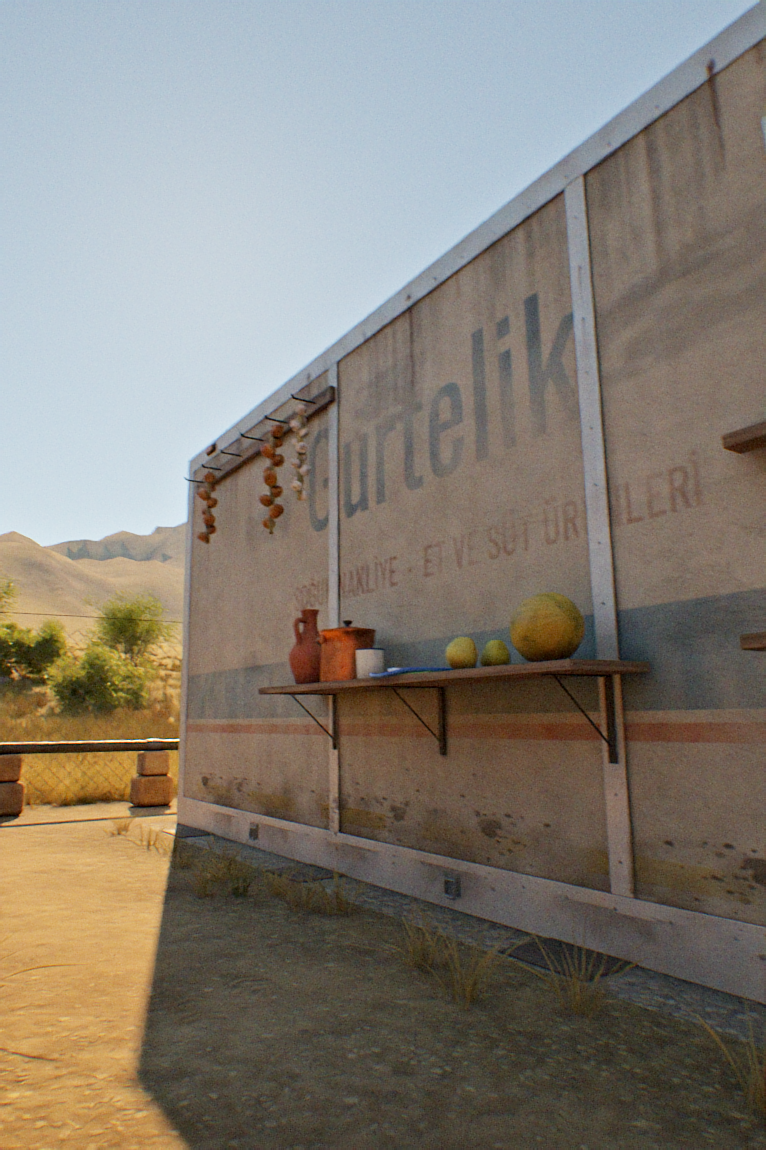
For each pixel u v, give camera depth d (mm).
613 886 1654
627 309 1773
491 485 2125
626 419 1750
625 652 1697
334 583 2794
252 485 3530
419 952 1696
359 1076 1106
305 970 1584
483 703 2074
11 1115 999
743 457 1496
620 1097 1030
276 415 3371
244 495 3597
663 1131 942
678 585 1599
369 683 2094
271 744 3116
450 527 2258
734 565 1495
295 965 1617
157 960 1659
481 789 2049
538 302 2030
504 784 1980
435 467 2350
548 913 1799
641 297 1742
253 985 1496
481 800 2045
